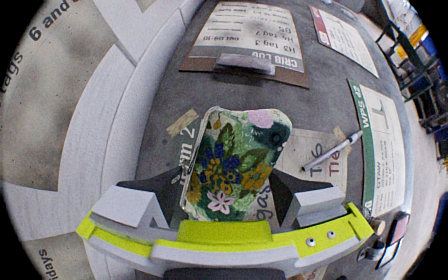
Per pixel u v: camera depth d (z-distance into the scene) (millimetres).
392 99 191
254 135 107
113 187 75
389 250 99
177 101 212
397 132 170
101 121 130
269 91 207
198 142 126
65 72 61
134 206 64
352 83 203
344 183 166
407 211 117
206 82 217
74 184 89
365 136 178
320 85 207
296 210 72
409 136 164
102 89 121
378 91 200
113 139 157
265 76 210
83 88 91
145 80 205
